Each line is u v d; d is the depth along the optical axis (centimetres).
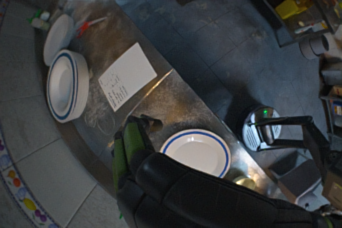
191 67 120.3
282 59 136.2
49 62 17.5
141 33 32.1
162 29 106.7
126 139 5.5
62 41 18.4
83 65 24.4
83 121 32.4
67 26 17.3
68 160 21.6
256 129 117.4
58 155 17.7
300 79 146.8
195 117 40.6
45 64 17.6
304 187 100.5
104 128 35.1
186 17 108.4
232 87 131.3
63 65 19.3
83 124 32.5
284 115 150.8
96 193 25.2
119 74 33.2
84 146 32.1
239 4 113.8
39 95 14.5
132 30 31.1
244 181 49.0
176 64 117.0
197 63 120.5
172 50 113.5
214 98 130.1
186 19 108.9
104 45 29.6
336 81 125.0
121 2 85.6
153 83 36.3
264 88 138.3
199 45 117.2
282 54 135.0
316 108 163.9
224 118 135.9
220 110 133.5
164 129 39.5
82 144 31.5
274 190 56.1
